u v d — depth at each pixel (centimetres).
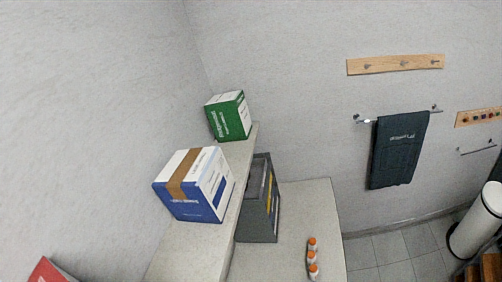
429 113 76.5
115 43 40.7
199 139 81.8
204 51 89.1
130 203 41.8
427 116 77.3
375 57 75.2
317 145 108.6
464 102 72.8
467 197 111.3
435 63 67.3
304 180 123.4
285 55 84.8
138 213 43.6
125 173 42.2
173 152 63.2
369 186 109.4
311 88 91.4
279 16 75.2
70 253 22.7
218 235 47.1
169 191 45.9
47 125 23.5
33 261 14.7
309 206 104.5
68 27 26.1
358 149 105.4
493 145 72.1
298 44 80.9
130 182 43.2
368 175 114.7
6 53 13.4
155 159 54.1
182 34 75.2
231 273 80.3
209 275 37.3
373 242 140.4
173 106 66.2
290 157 116.2
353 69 80.8
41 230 18.5
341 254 74.2
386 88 83.1
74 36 28.1
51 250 19.1
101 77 36.9
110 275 29.5
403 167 96.1
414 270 100.9
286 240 89.9
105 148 37.3
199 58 89.6
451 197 114.3
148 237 44.7
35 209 18.6
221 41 85.3
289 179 126.2
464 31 52.4
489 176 93.4
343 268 68.0
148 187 49.2
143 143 50.0
